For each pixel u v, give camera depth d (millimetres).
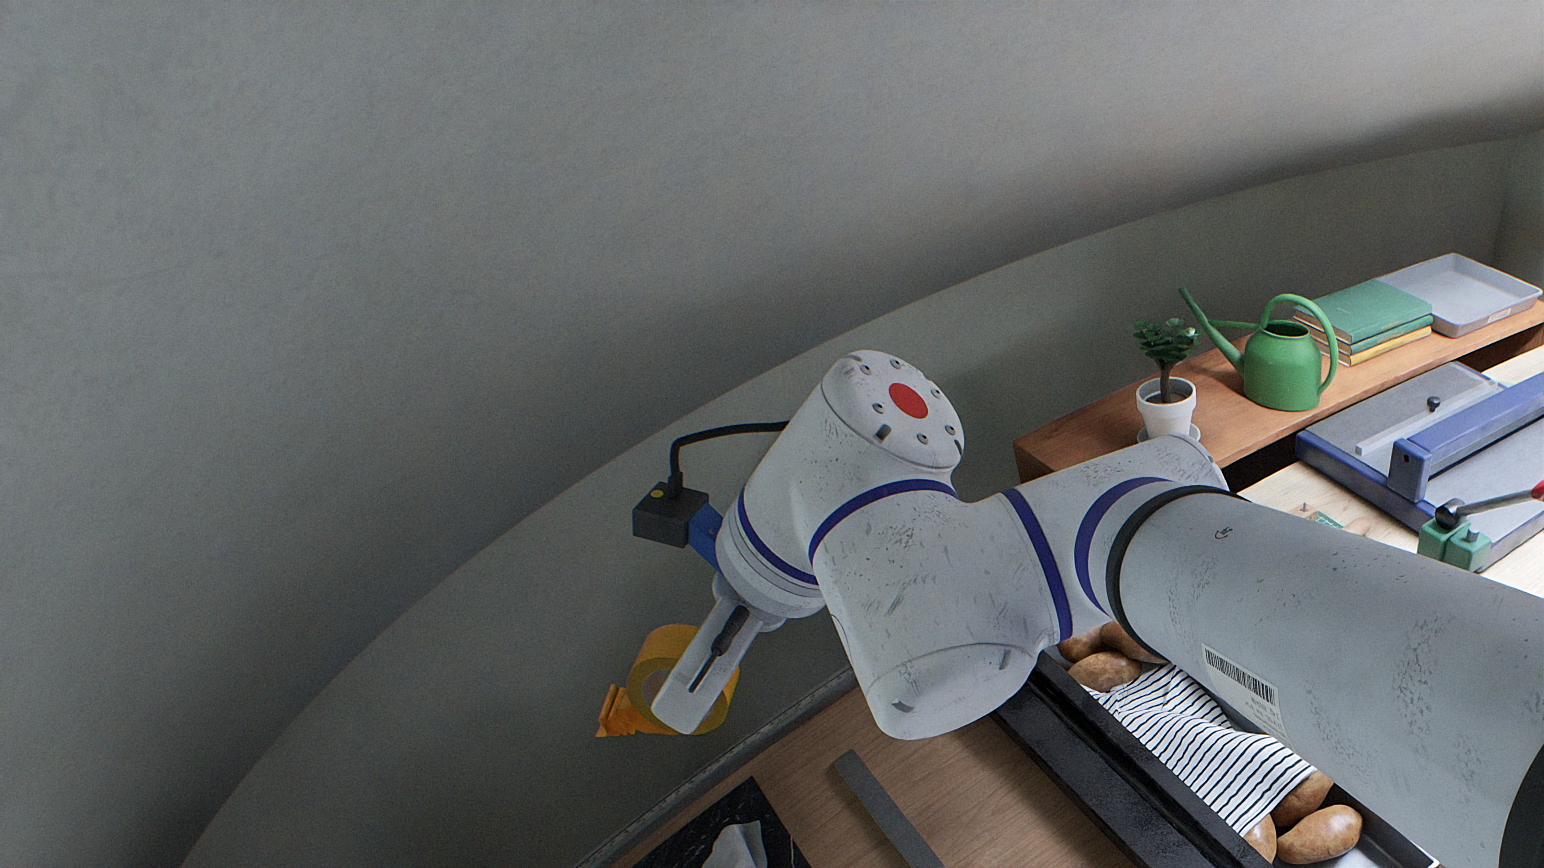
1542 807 191
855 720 969
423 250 267
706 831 887
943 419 481
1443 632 233
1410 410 1328
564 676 1287
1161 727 1037
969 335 1468
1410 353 1422
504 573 1078
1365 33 760
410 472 548
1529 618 223
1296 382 1254
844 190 648
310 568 507
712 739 1649
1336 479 1285
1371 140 1501
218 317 120
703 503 503
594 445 967
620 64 249
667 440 1172
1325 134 1306
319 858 1010
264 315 165
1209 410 1299
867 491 437
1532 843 194
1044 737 902
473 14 116
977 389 1572
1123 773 912
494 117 209
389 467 496
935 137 630
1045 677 918
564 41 193
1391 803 251
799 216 651
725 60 314
